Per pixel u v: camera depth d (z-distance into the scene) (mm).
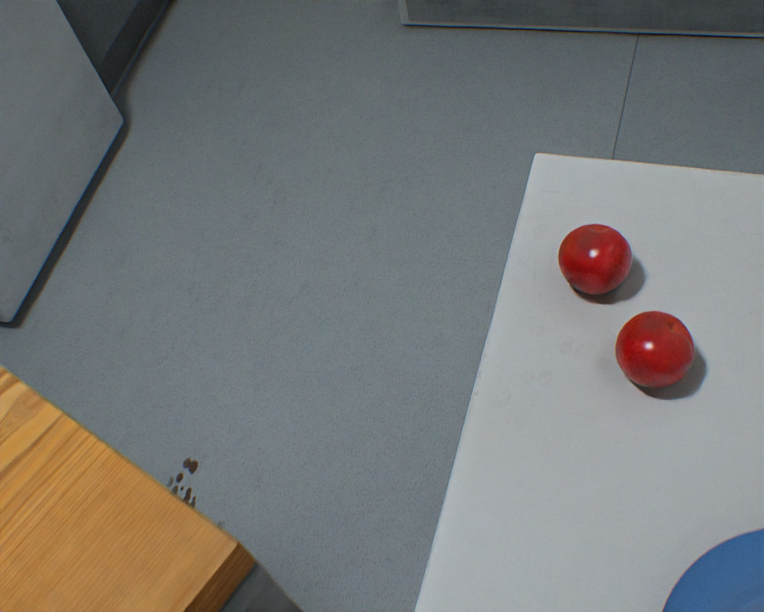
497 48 2077
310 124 2044
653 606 663
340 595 1468
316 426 1637
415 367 1669
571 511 709
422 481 1549
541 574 688
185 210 1966
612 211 855
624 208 855
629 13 1981
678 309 789
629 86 1951
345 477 1575
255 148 2031
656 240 830
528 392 770
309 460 1603
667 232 833
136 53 2263
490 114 1972
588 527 701
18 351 1835
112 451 530
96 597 484
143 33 2282
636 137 1873
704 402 740
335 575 1486
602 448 733
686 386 750
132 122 2141
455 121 1978
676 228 834
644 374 719
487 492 729
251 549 1533
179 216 1959
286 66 2159
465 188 1874
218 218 1939
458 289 1745
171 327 1806
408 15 2130
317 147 2002
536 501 718
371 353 1700
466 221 1828
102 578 489
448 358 1668
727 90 1901
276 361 1724
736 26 1944
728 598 647
